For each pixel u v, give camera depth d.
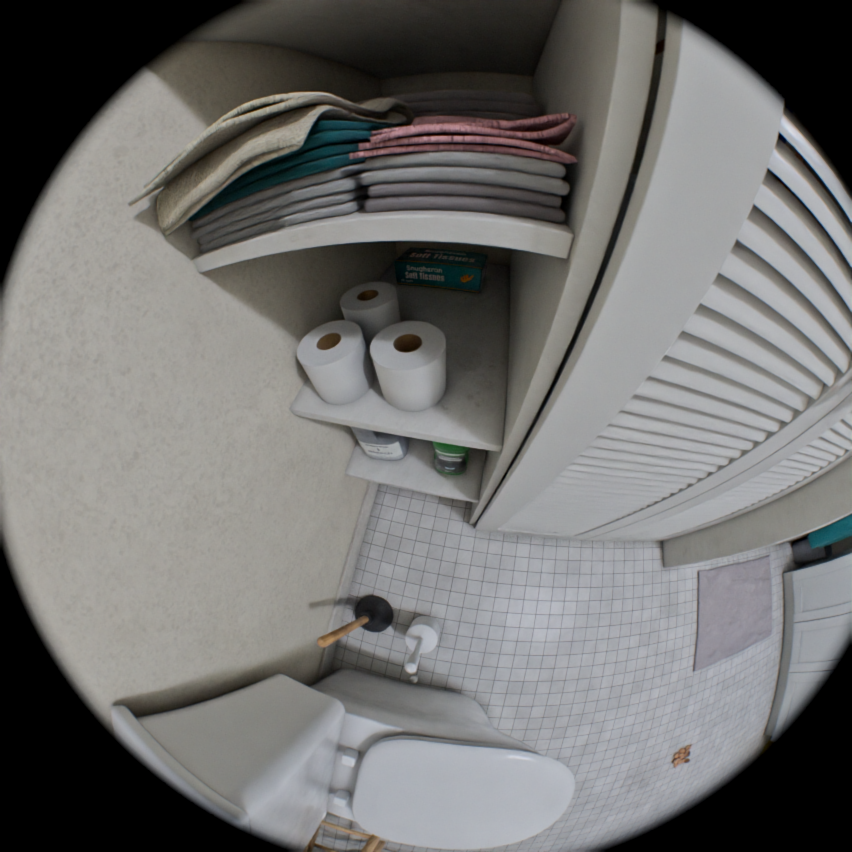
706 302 0.109
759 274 0.076
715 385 0.160
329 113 0.090
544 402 0.602
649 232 0.091
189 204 0.096
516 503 0.514
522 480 0.400
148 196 0.083
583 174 0.104
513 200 0.136
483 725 0.333
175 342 0.180
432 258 0.596
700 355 0.144
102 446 0.104
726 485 0.303
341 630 0.430
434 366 0.350
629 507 0.469
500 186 0.128
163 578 0.155
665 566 0.718
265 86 0.109
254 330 0.302
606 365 0.178
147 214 0.093
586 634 0.631
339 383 0.379
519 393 0.304
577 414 0.236
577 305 0.163
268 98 0.052
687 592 0.644
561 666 0.573
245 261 0.246
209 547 0.240
